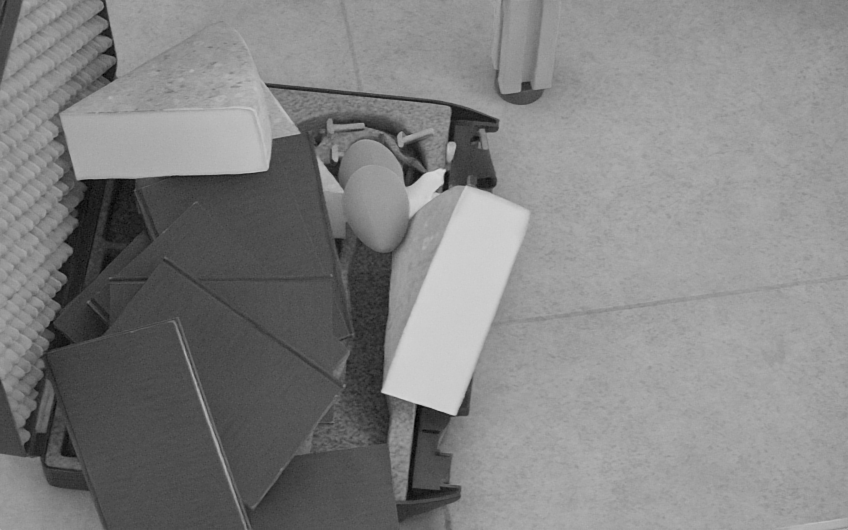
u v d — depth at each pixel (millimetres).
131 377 1838
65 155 1986
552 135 2167
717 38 2241
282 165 1979
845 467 1970
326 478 1889
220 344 1884
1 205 1767
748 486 1957
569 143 2162
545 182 2136
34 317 1894
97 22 2061
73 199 2014
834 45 2240
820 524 1105
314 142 2122
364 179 1967
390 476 1889
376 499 1883
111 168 1952
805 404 2005
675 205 2124
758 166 2153
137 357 1831
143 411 1843
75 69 1969
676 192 2133
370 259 2065
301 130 2133
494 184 2086
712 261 2089
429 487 1911
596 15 2254
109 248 2033
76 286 2007
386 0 2258
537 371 2017
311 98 2134
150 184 2009
